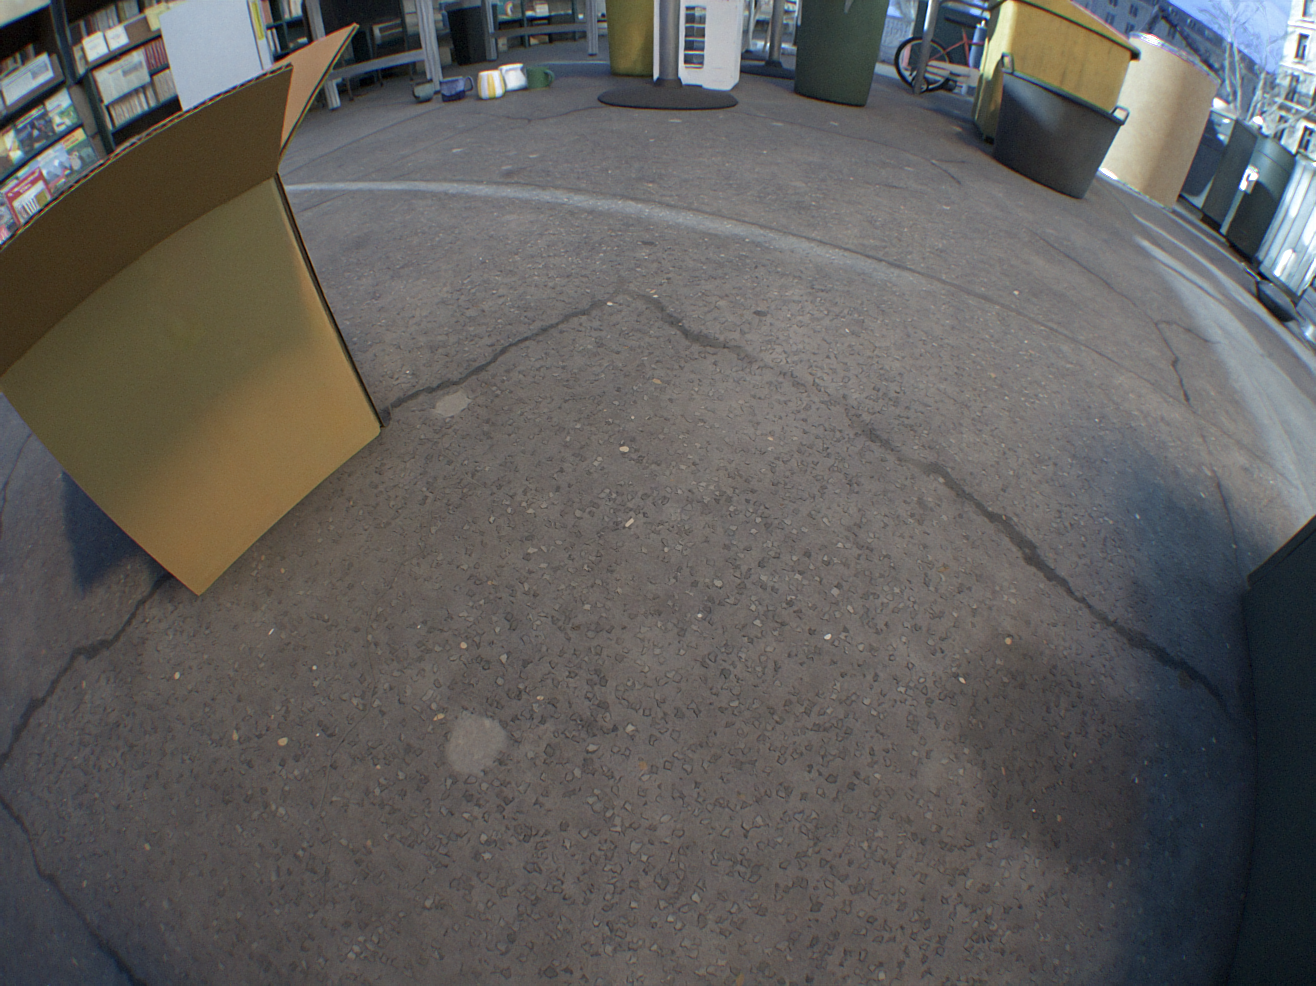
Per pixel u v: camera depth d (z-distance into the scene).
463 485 0.362
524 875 0.214
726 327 0.479
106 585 0.298
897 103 1.687
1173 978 0.118
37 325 0.127
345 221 0.715
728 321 0.486
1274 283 1.207
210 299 0.223
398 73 2.758
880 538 0.335
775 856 0.220
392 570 0.319
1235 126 1.182
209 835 0.202
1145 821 0.196
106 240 0.134
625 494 0.357
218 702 0.255
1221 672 0.246
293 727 0.252
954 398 0.426
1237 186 1.452
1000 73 1.122
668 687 0.277
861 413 0.409
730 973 0.184
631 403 0.412
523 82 1.501
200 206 0.182
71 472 0.181
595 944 0.194
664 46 1.128
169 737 0.234
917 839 0.219
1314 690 0.153
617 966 0.187
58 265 0.113
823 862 0.216
